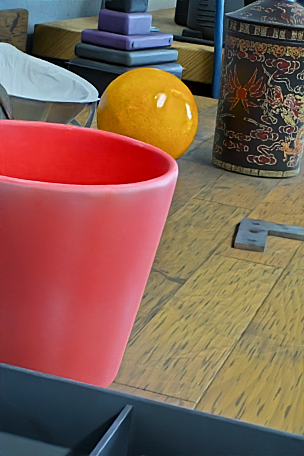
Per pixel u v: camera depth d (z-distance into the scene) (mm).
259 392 437
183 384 436
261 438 341
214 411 415
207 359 464
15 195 356
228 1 1297
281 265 612
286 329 512
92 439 360
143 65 1055
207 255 613
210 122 1041
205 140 949
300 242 664
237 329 504
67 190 356
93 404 356
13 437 368
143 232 384
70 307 379
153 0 1676
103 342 398
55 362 390
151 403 350
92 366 401
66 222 361
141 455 356
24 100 826
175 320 505
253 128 816
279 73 801
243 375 452
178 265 588
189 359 462
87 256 371
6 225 361
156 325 496
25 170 454
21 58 920
